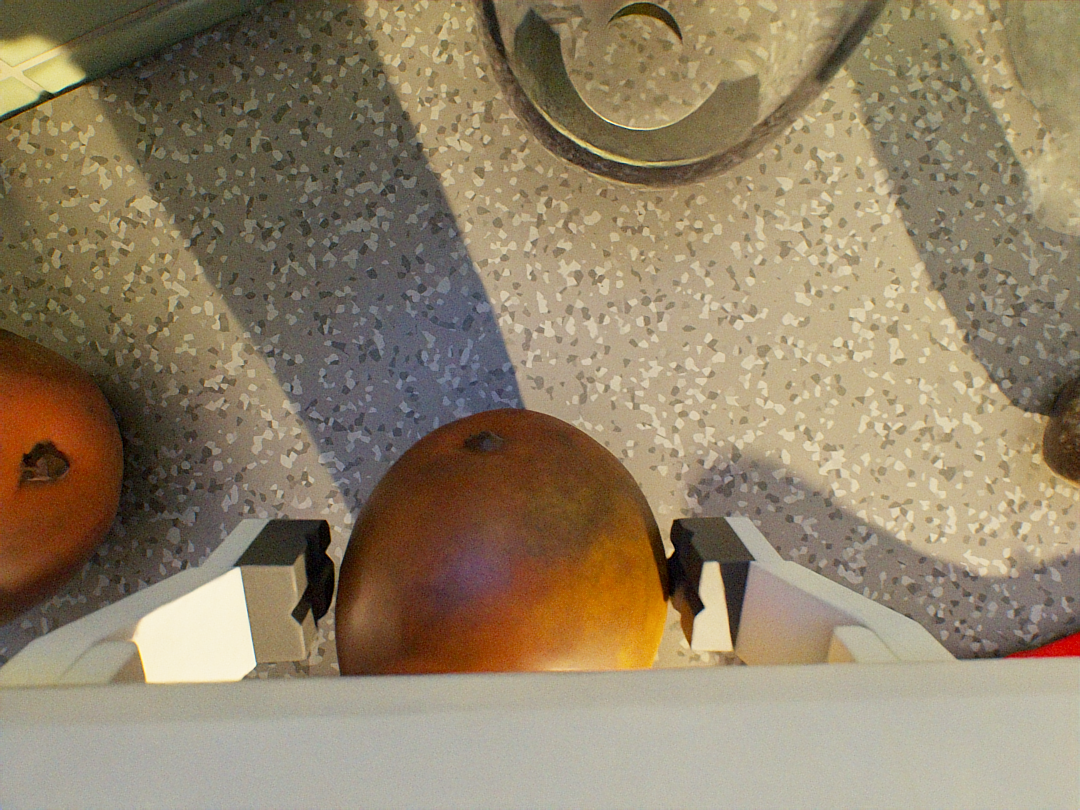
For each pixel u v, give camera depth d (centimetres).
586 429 14.7
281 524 9.5
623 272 14.7
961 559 14.7
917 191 14.7
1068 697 5.3
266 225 14.7
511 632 7.8
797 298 14.7
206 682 5.2
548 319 14.7
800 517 14.7
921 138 14.7
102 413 12.5
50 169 14.7
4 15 12.5
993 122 14.7
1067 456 13.0
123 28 14.1
